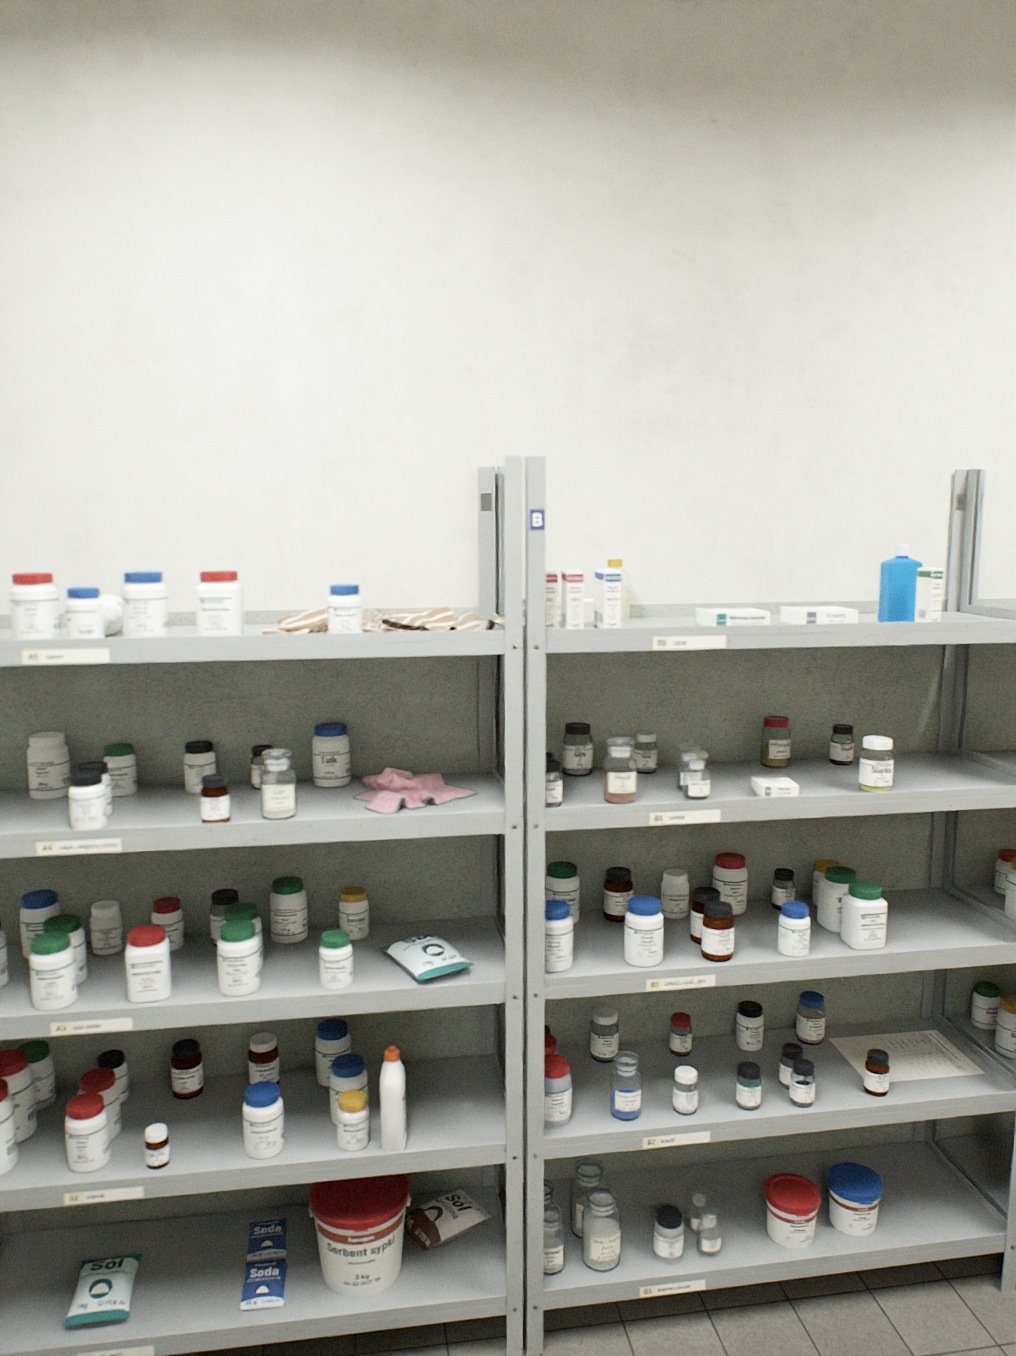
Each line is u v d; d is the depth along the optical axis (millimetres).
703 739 2474
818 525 2439
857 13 2275
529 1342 2180
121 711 2252
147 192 2105
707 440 2366
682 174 2268
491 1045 2494
